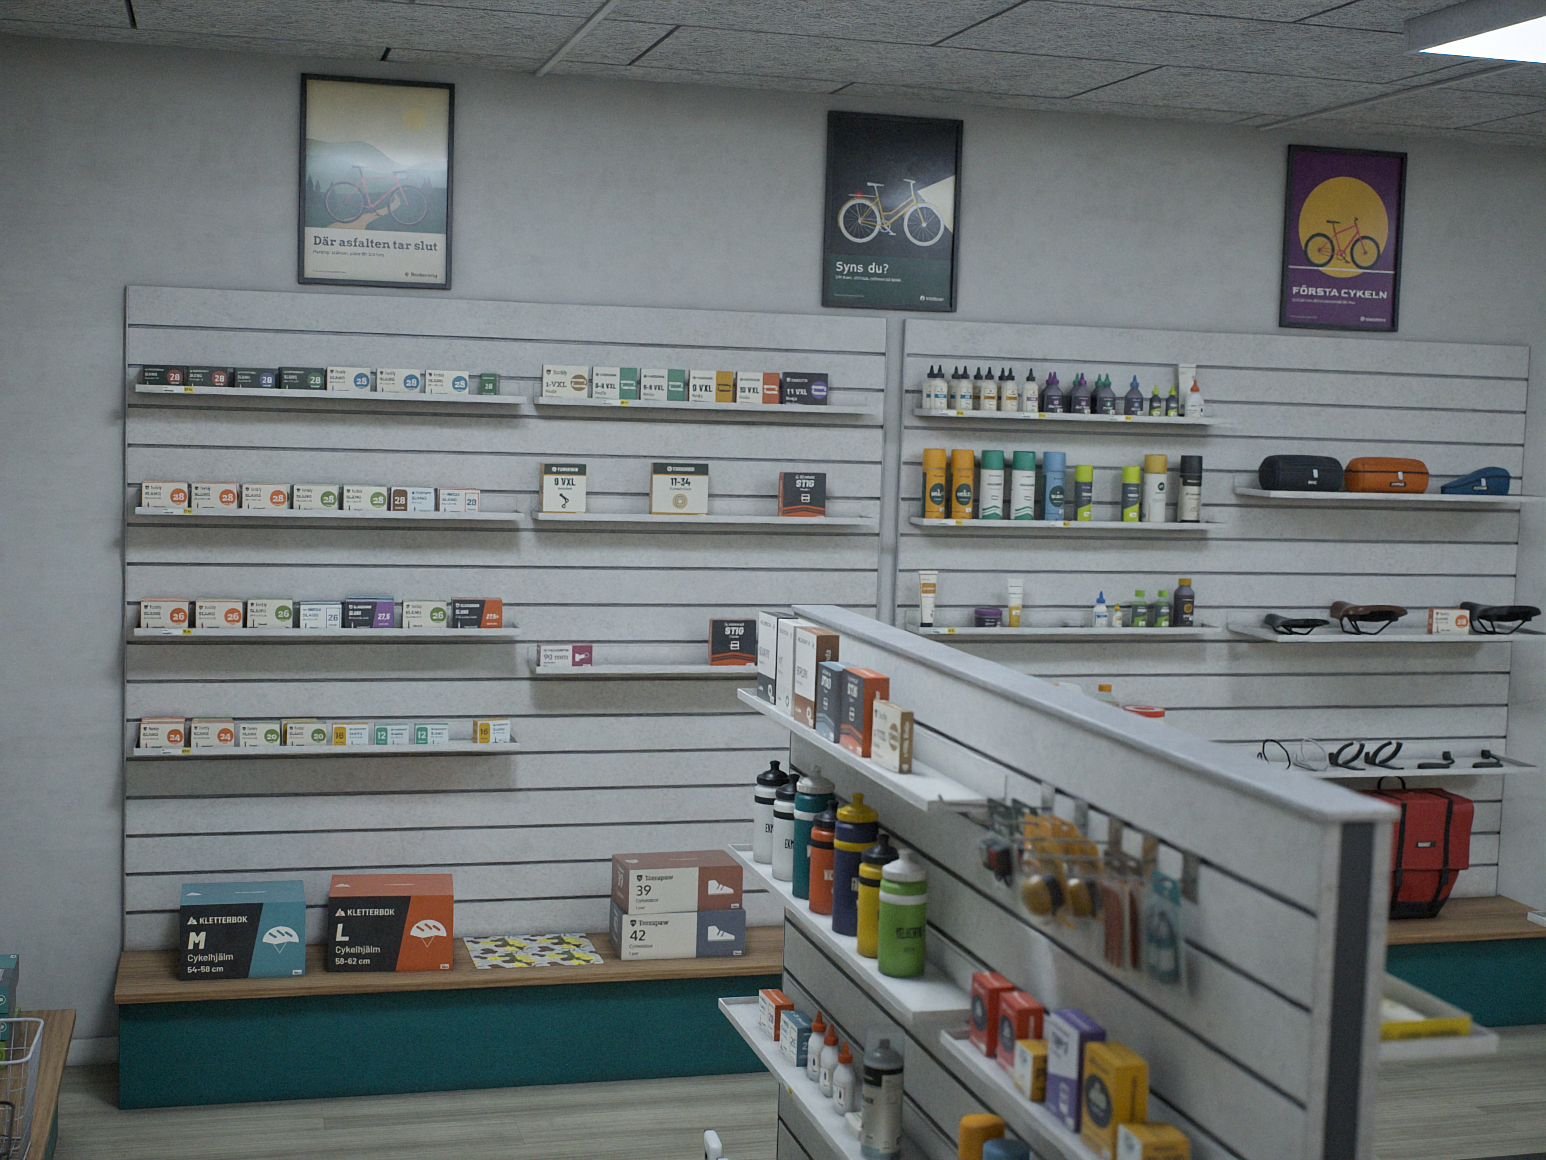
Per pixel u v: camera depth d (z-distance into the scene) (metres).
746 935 5.550
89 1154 4.610
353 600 5.160
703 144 5.431
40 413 5.047
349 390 5.162
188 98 5.074
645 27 4.603
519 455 5.365
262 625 5.156
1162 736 2.509
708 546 5.514
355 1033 5.033
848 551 5.622
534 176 5.320
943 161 5.609
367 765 5.322
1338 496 5.765
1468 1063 5.580
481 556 5.353
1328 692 6.062
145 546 5.124
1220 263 5.864
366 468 5.253
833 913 3.381
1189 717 5.946
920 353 5.626
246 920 4.983
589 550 5.428
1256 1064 2.208
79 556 5.102
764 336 5.503
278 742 5.127
